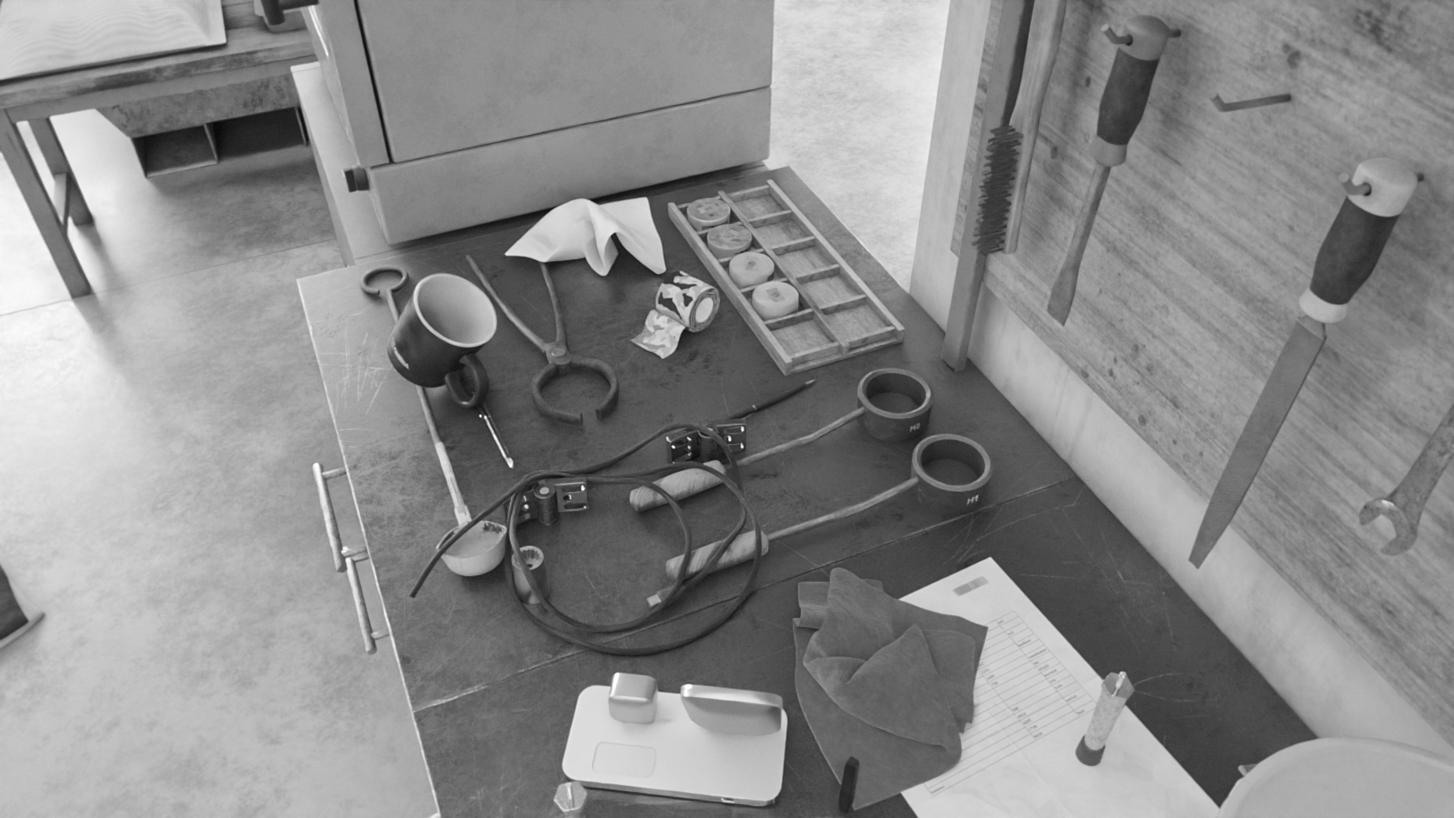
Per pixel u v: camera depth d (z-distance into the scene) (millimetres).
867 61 3630
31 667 1912
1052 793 870
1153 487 1022
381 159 1380
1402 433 734
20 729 1823
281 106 3111
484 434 1165
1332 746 645
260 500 2202
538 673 950
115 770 1770
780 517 1081
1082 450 1109
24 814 1713
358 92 1315
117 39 2386
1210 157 825
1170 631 984
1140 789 872
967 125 1139
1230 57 781
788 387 1220
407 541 1057
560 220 1422
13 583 2039
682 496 1086
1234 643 976
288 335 2583
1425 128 660
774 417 1185
